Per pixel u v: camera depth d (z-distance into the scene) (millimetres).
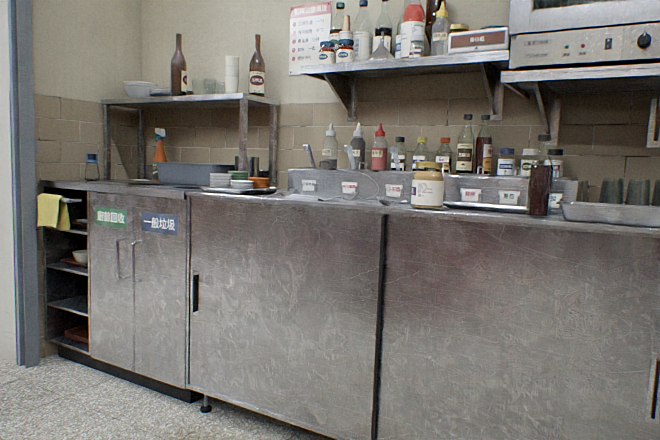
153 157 2848
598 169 1756
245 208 1789
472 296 1428
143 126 2831
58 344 2517
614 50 1356
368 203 1649
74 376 2302
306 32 2291
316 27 2263
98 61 2619
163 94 2458
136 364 2156
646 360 1228
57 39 2429
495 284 1394
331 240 1623
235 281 1836
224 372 1894
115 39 2691
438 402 1501
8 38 2246
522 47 1470
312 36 2277
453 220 1440
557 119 1806
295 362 1728
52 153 2455
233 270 1837
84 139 2590
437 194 1469
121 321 2185
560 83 1589
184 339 2001
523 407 1380
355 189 1832
